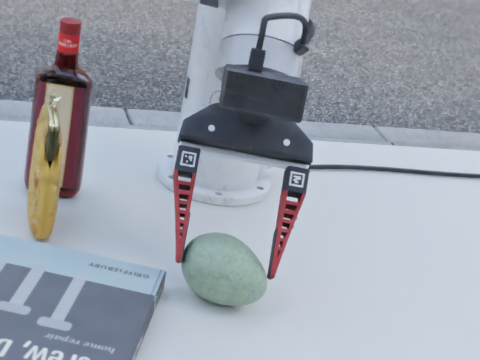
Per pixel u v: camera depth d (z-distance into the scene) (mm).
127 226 967
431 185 1204
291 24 874
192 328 824
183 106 1054
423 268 998
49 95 918
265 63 858
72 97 953
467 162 1298
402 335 873
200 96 1025
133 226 970
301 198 863
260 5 870
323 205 1094
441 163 1278
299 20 826
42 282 812
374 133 3558
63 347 736
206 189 1053
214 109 864
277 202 1080
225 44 879
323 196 1116
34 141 915
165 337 805
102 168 1079
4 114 3110
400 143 3516
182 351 791
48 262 843
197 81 1025
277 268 852
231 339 819
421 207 1137
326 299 907
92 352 737
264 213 1049
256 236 997
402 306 920
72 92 951
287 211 860
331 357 821
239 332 831
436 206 1148
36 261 841
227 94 785
